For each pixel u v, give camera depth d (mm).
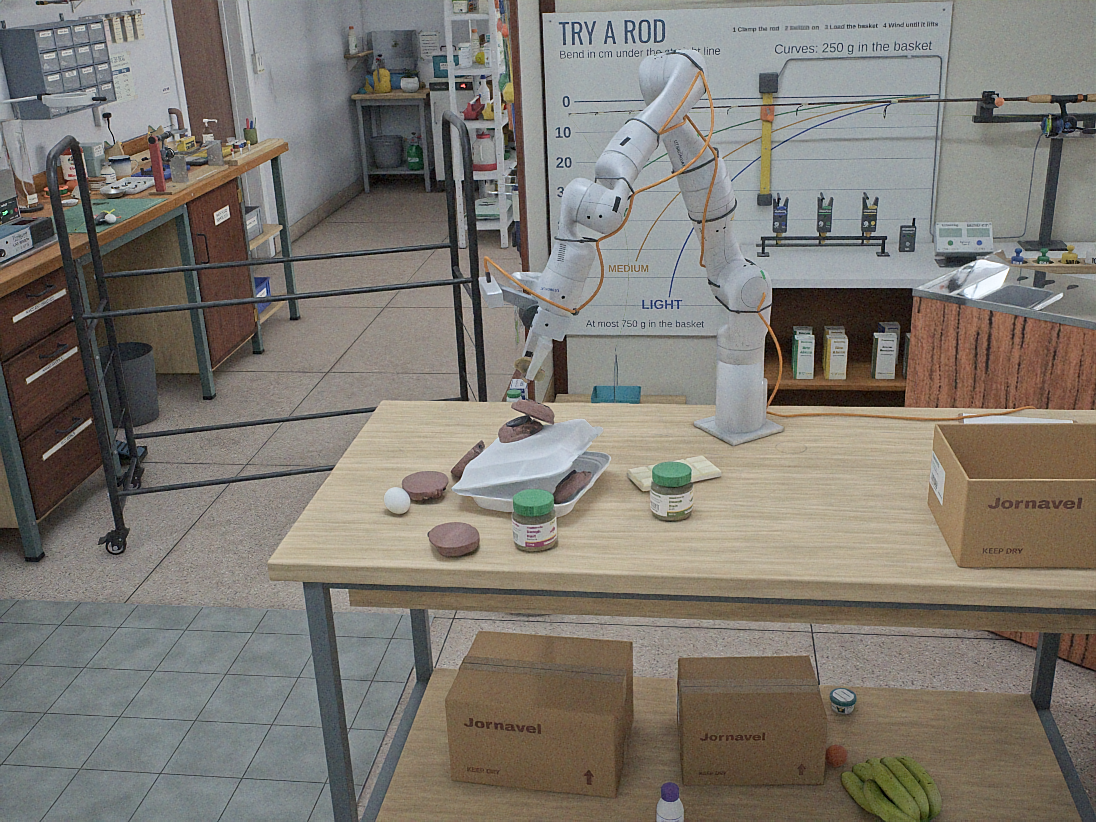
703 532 1946
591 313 4143
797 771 2324
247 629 3311
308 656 3174
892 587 1779
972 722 2502
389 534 1979
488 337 5682
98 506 4093
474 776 2369
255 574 3609
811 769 2321
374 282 6682
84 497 4166
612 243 4038
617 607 2025
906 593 1780
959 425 1951
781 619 1993
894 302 3983
